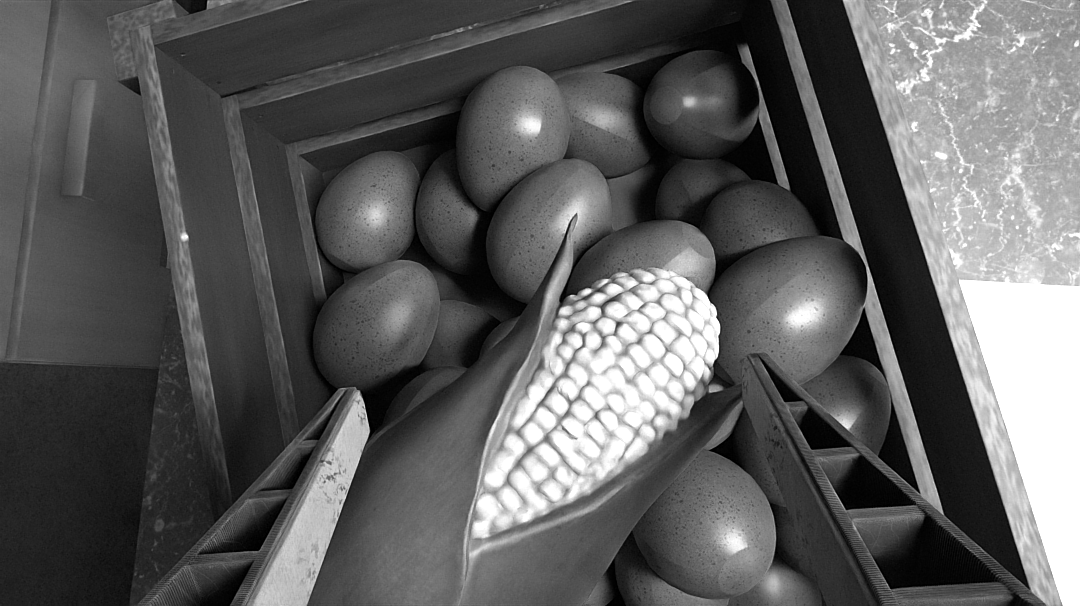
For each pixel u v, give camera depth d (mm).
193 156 316
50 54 844
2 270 784
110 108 943
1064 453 433
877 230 299
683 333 159
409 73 382
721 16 401
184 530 482
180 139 309
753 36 395
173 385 495
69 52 868
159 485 488
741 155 460
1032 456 435
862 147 293
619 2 364
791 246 312
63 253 871
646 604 356
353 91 387
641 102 418
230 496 280
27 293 819
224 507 279
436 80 397
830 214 347
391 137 457
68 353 885
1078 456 432
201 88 340
